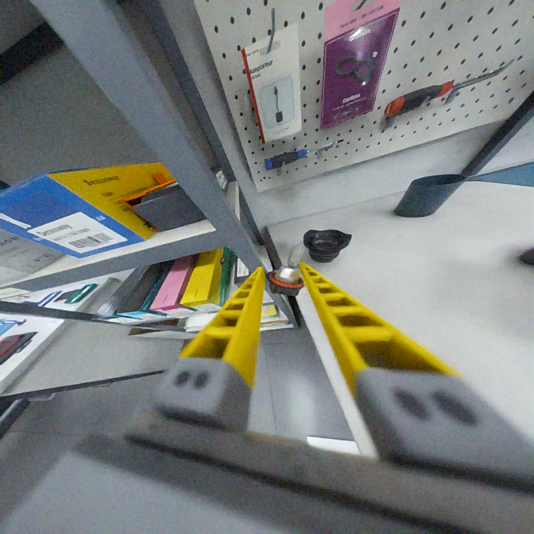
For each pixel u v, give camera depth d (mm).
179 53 202
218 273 426
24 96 242
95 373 598
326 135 304
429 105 276
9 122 266
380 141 321
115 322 446
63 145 299
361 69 212
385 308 206
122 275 767
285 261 345
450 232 277
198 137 304
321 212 486
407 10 194
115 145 305
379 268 259
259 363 834
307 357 792
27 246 201
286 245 394
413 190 301
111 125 279
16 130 276
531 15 204
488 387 132
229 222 131
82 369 569
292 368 773
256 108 245
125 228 152
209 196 108
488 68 243
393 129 304
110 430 786
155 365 831
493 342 153
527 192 300
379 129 302
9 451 843
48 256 216
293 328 932
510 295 179
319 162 348
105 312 391
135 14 191
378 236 322
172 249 159
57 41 197
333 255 273
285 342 881
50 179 107
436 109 282
